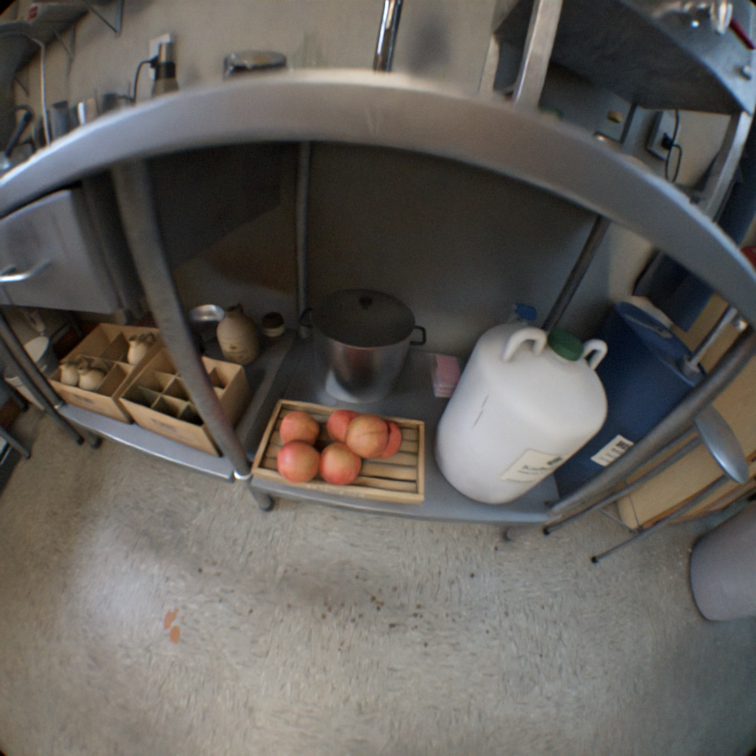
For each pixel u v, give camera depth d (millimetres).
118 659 313
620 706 317
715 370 229
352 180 593
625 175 91
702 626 424
